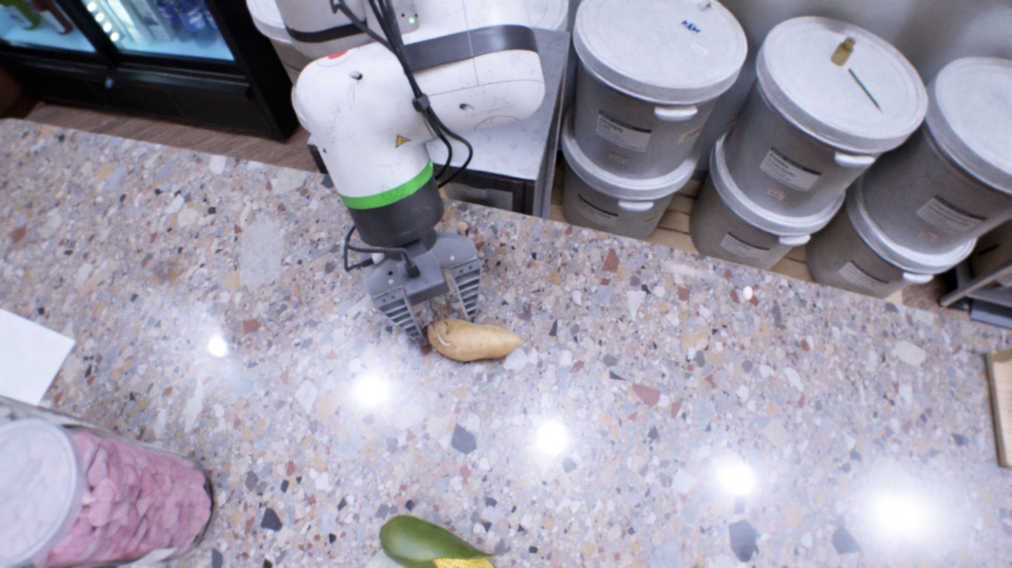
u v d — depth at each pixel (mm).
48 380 688
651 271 750
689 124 1262
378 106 453
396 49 403
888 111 1093
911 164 1223
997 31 1136
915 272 1388
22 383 686
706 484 625
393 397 679
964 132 1069
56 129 901
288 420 666
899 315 715
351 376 691
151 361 701
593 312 725
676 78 1125
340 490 629
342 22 739
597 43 1174
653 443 649
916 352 690
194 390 683
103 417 666
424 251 548
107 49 1792
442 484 632
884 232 1397
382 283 616
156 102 2009
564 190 1784
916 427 645
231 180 832
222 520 611
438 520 614
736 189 1459
